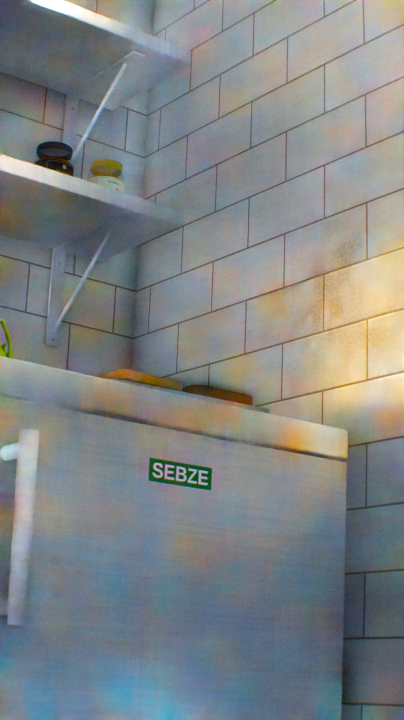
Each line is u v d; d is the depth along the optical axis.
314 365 1.945
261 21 2.254
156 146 2.467
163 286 2.342
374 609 1.731
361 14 2.019
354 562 1.784
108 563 1.425
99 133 2.433
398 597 1.698
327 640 1.621
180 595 1.482
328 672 1.611
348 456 1.841
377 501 1.772
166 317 2.313
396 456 1.759
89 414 1.450
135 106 2.507
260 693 1.531
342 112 2.011
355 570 1.779
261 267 2.107
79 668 1.371
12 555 1.291
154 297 2.360
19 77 2.325
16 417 1.385
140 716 1.410
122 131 2.472
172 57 2.233
